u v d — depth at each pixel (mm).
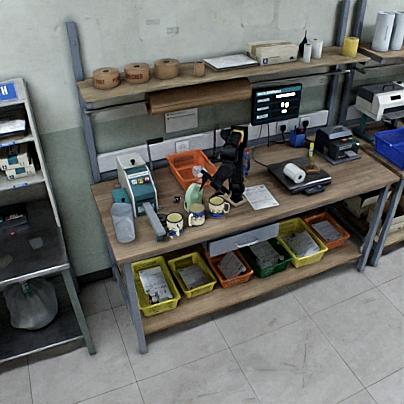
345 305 2755
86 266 2822
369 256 3144
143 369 2367
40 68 1983
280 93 2437
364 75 2902
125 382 2295
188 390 2261
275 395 2232
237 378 2323
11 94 1690
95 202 2317
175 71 2057
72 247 2683
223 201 2158
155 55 2200
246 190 2366
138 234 2057
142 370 2362
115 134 2367
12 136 1823
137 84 1999
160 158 2531
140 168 2179
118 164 2280
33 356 2415
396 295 2816
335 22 2547
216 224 2122
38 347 2257
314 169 2415
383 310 2711
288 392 2246
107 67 2012
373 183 2435
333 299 2801
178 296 2465
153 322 2437
